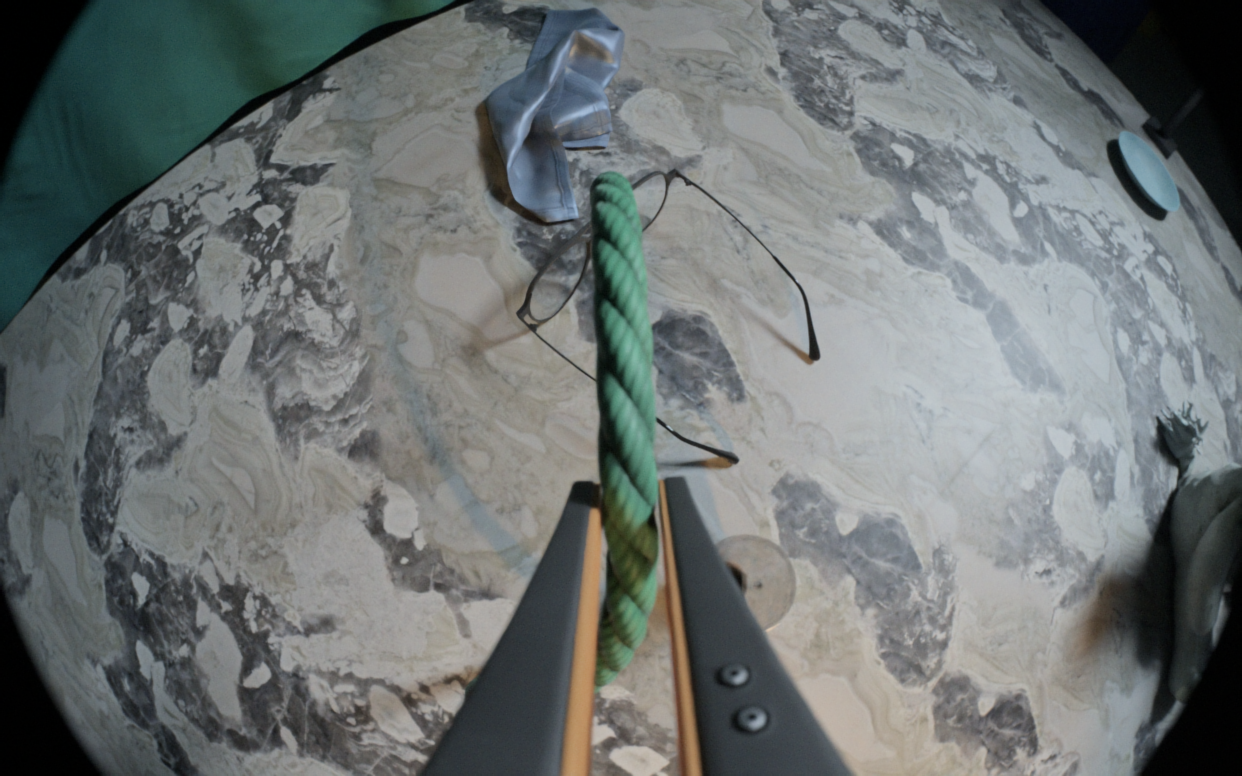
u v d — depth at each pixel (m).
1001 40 0.507
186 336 0.358
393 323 0.363
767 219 0.394
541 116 0.395
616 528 0.092
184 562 0.303
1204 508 0.273
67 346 0.353
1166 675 0.274
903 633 0.304
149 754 0.249
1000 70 0.483
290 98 0.438
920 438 0.345
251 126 0.428
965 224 0.403
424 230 0.386
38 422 0.328
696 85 0.438
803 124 0.428
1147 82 1.792
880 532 0.325
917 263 0.388
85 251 0.387
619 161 0.408
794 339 0.365
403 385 0.349
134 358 0.351
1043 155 0.441
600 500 0.097
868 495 0.332
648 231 0.388
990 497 0.331
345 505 0.324
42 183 0.311
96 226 0.936
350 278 0.374
